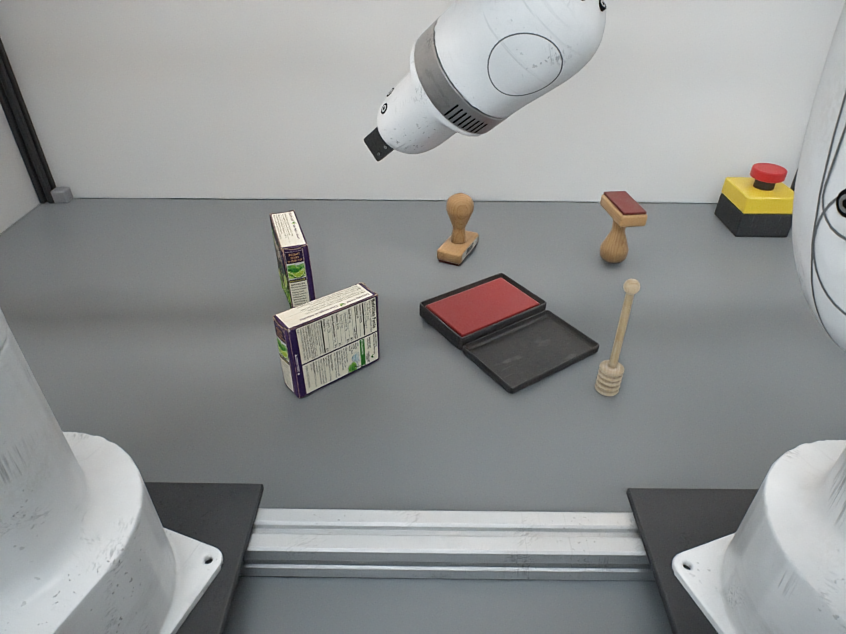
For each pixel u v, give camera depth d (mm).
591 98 743
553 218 781
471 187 815
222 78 734
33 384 233
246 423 470
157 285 640
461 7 341
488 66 338
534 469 433
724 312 602
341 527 361
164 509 359
